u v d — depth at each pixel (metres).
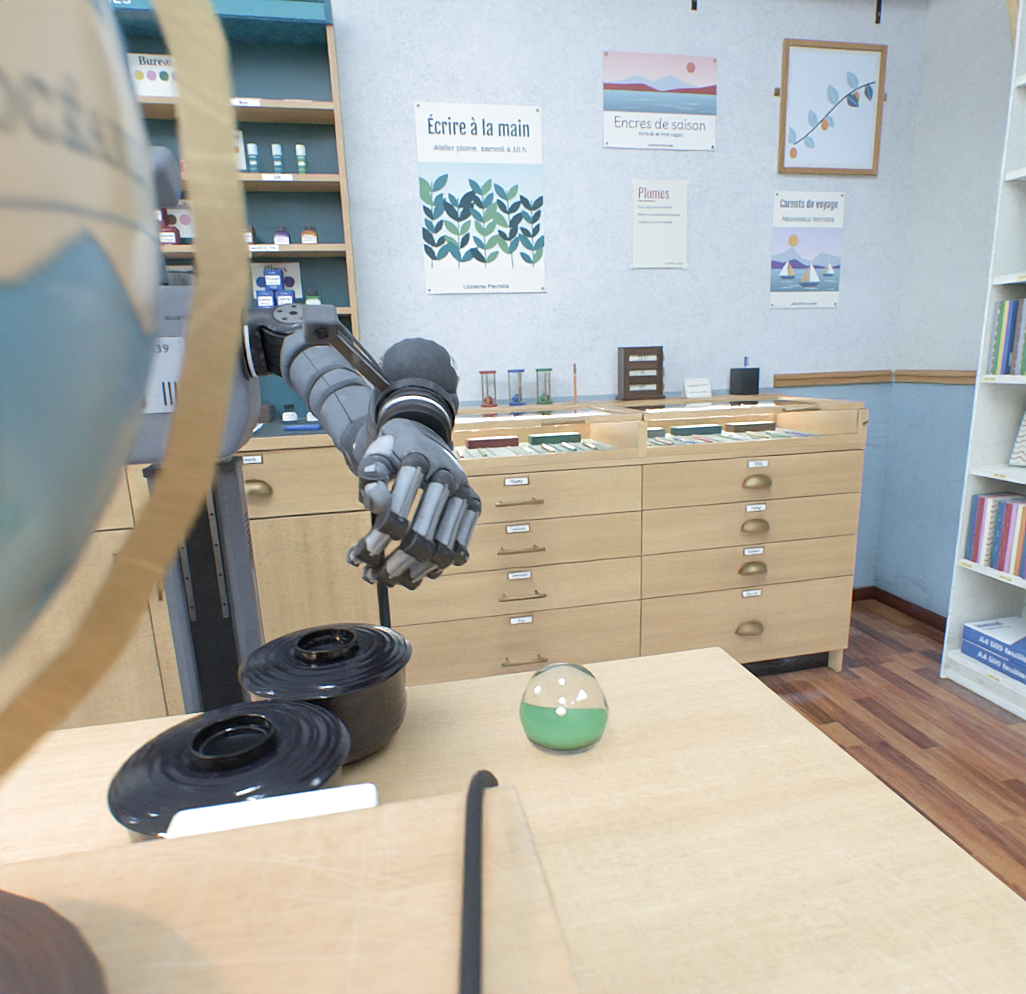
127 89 0.101
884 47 2.337
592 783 0.456
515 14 2.094
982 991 0.297
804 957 0.318
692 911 0.347
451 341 2.271
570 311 2.330
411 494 0.413
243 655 1.294
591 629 1.972
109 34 0.096
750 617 2.077
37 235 0.075
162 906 0.203
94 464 0.101
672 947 0.326
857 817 0.411
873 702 2.019
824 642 2.156
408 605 1.842
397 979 0.176
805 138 2.358
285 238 2.002
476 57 2.098
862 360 2.604
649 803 0.433
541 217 2.237
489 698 0.577
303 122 2.015
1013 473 1.862
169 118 1.944
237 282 0.118
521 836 0.228
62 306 0.081
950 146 2.303
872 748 1.787
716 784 0.449
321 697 0.443
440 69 2.085
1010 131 1.782
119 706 1.770
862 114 2.382
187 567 1.230
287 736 0.383
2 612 0.093
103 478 0.108
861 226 2.483
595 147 2.229
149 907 0.203
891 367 2.637
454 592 1.861
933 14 2.327
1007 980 0.302
